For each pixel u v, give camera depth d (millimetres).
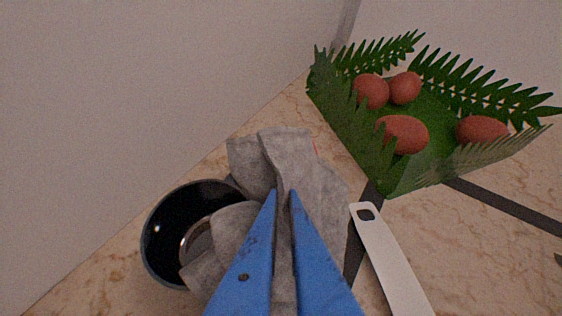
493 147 263
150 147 217
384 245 233
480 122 318
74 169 166
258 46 291
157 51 177
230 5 219
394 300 198
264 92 365
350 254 236
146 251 165
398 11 466
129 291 201
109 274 208
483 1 391
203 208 237
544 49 388
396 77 391
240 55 268
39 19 115
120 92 168
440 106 427
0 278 157
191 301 199
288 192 156
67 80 137
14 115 124
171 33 180
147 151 216
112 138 179
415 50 494
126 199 222
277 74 375
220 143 323
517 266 241
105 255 218
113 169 194
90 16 132
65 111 144
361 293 213
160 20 168
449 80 409
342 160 321
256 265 78
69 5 122
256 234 98
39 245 170
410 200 286
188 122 246
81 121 154
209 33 213
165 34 176
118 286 202
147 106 193
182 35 190
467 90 386
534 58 402
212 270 154
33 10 112
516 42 401
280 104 396
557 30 367
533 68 411
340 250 229
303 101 407
